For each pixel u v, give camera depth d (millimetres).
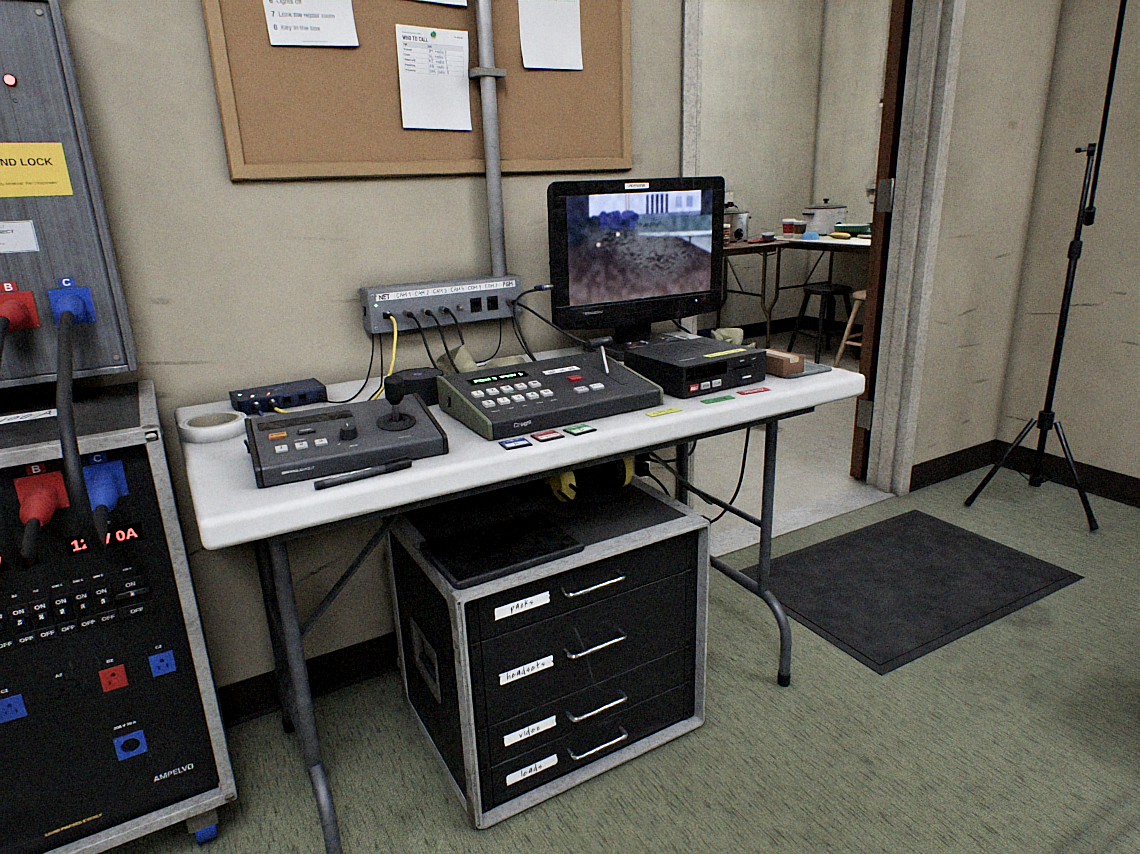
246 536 939
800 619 1950
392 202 1533
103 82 1246
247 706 1645
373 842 1331
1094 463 2621
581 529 1417
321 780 1214
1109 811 1339
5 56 1053
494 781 1357
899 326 2527
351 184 1484
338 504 989
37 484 1038
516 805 1384
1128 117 2350
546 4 1579
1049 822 1321
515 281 1651
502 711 1325
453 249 1623
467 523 1460
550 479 1544
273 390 1390
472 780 1307
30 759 1137
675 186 1664
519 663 1317
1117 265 2450
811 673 1740
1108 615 1923
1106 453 2581
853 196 5098
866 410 2730
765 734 1555
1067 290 2311
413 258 1584
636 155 1794
